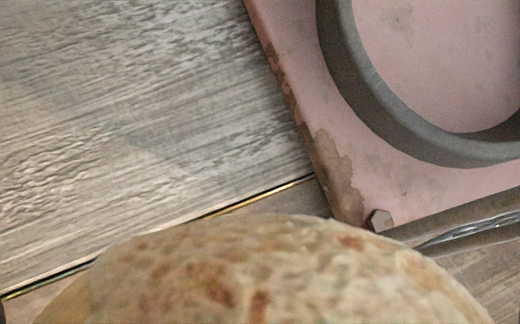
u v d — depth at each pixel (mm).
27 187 380
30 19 398
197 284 72
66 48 400
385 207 416
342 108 421
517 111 452
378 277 72
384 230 385
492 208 300
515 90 456
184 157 405
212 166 408
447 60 447
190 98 413
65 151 389
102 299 75
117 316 72
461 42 452
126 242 83
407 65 439
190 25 422
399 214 417
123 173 394
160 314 71
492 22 461
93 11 408
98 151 393
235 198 409
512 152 410
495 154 407
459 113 442
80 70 399
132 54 409
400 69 437
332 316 69
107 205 389
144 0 417
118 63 406
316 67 422
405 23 444
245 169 413
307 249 74
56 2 404
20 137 384
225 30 427
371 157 420
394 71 435
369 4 440
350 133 419
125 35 410
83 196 386
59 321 77
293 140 425
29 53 394
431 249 365
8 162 380
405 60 439
